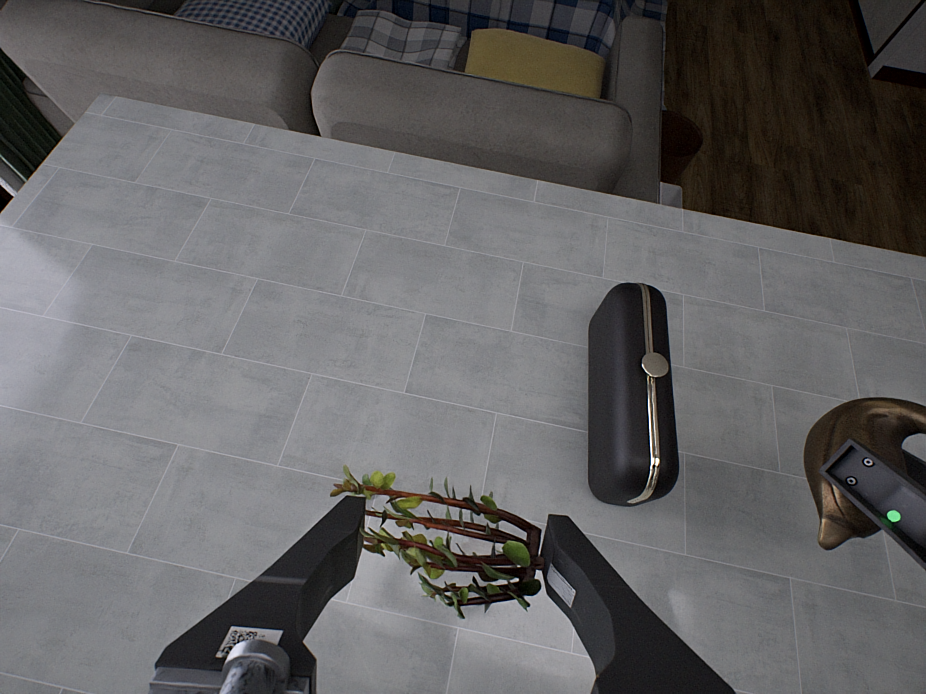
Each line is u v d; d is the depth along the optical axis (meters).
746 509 0.452
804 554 0.438
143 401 0.458
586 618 0.169
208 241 0.544
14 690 0.357
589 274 0.560
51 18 0.843
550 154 0.835
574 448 0.467
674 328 0.535
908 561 0.442
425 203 0.590
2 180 1.177
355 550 0.182
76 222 0.543
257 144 0.614
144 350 0.481
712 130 1.923
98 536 0.405
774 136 1.933
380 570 0.409
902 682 0.398
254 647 0.117
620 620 0.153
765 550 0.437
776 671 0.396
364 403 0.473
